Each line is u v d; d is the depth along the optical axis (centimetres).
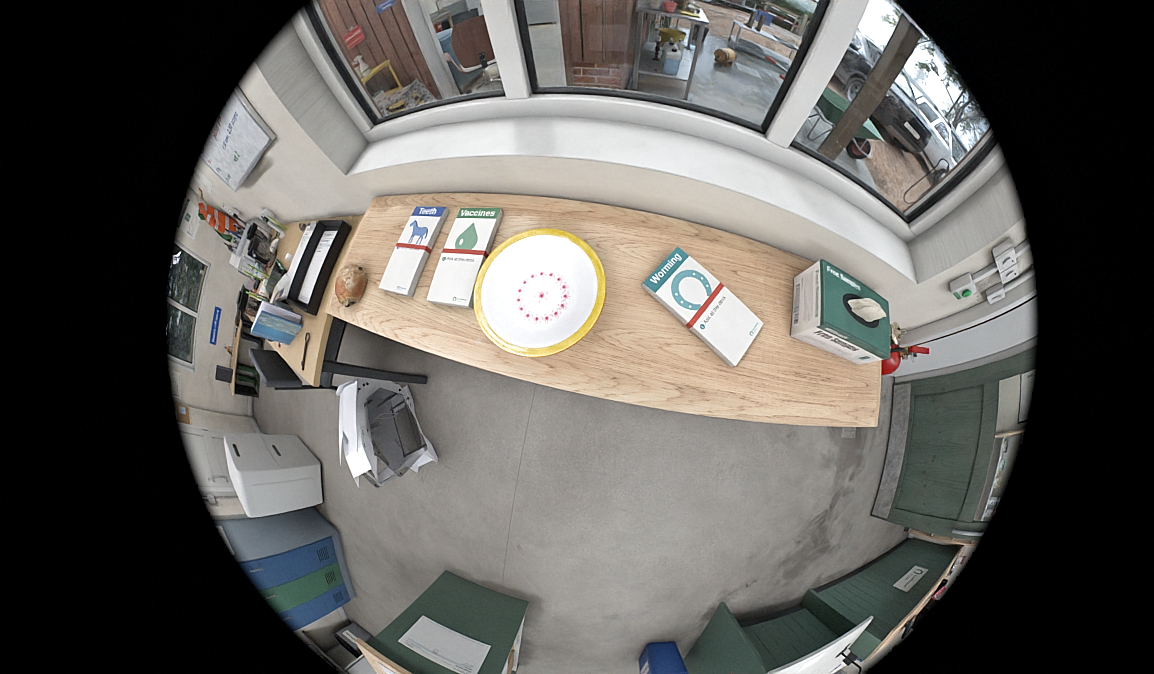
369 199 55.8
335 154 36.3
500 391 123.0
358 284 43.8
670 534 105.1
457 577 92.8
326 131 29.3
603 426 119.4
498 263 43.2
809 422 39.8
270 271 62.2
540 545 103.5
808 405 40.6
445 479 111.0
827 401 40.6
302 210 58.8
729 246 48.3
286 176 34.9
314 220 66.8
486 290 42.0
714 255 47.8
